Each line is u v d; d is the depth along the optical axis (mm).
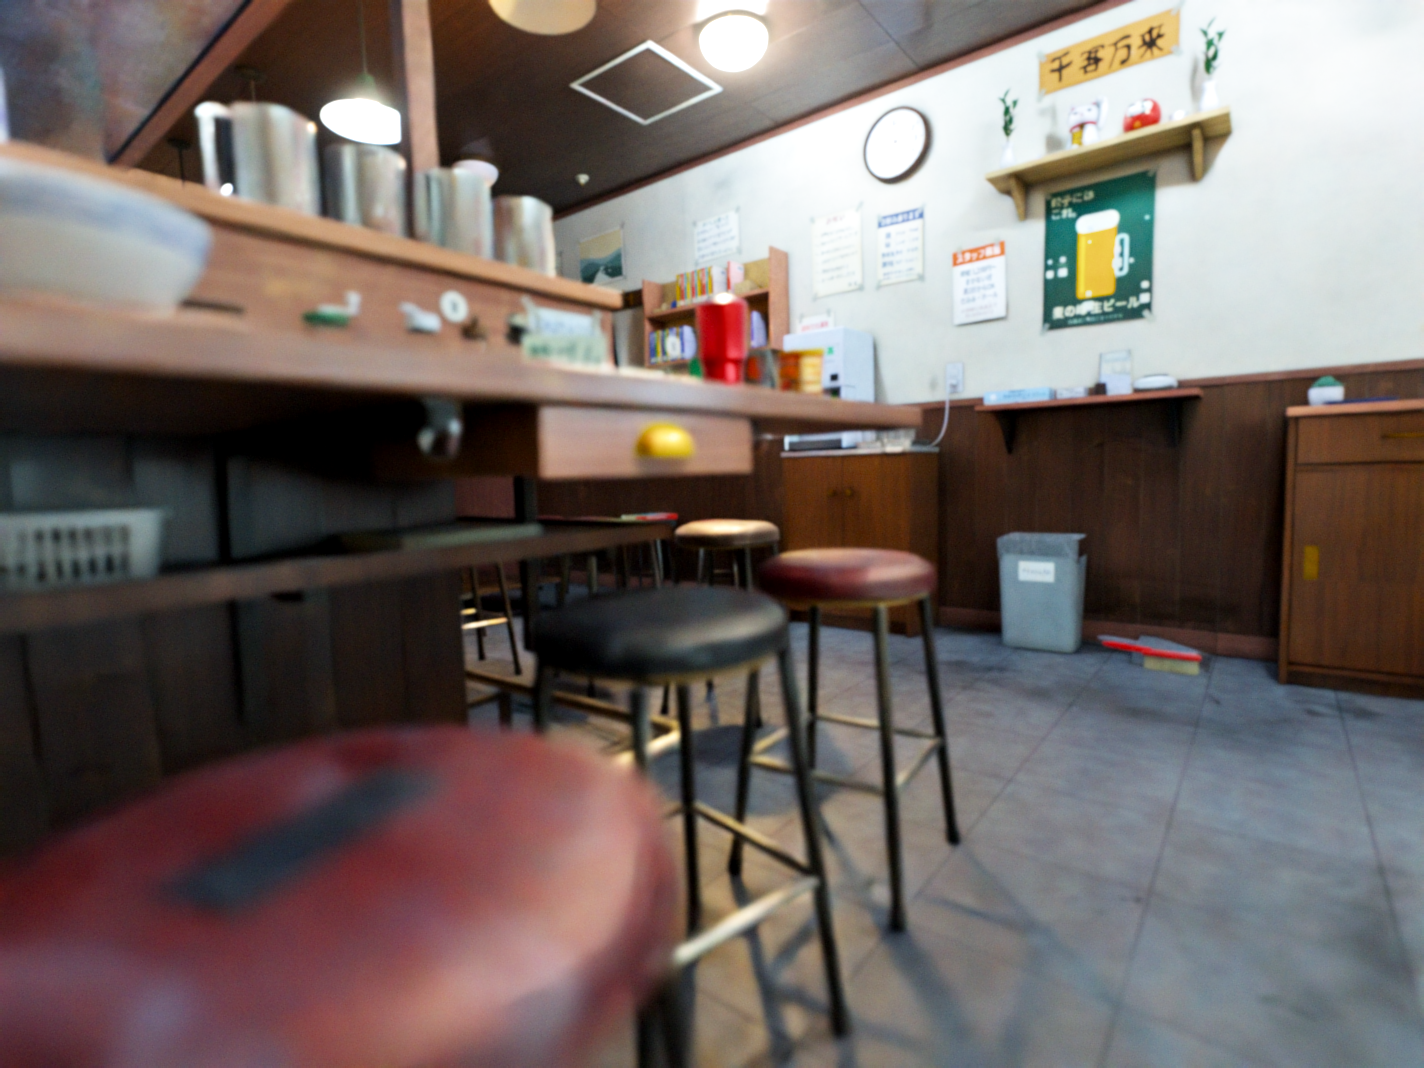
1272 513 2376
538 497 4810
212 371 473
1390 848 1255
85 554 759
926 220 3013
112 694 937
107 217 477
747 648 748
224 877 281
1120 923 1075
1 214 443
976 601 3020
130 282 510
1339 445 2027
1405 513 1958
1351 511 2027
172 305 567
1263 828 1335
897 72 2959
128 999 218
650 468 822
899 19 2608
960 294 2946
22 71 1838
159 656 976
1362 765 1590
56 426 805
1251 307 2364
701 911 1109
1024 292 2797
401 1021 216
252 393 571
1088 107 2484
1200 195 2423
